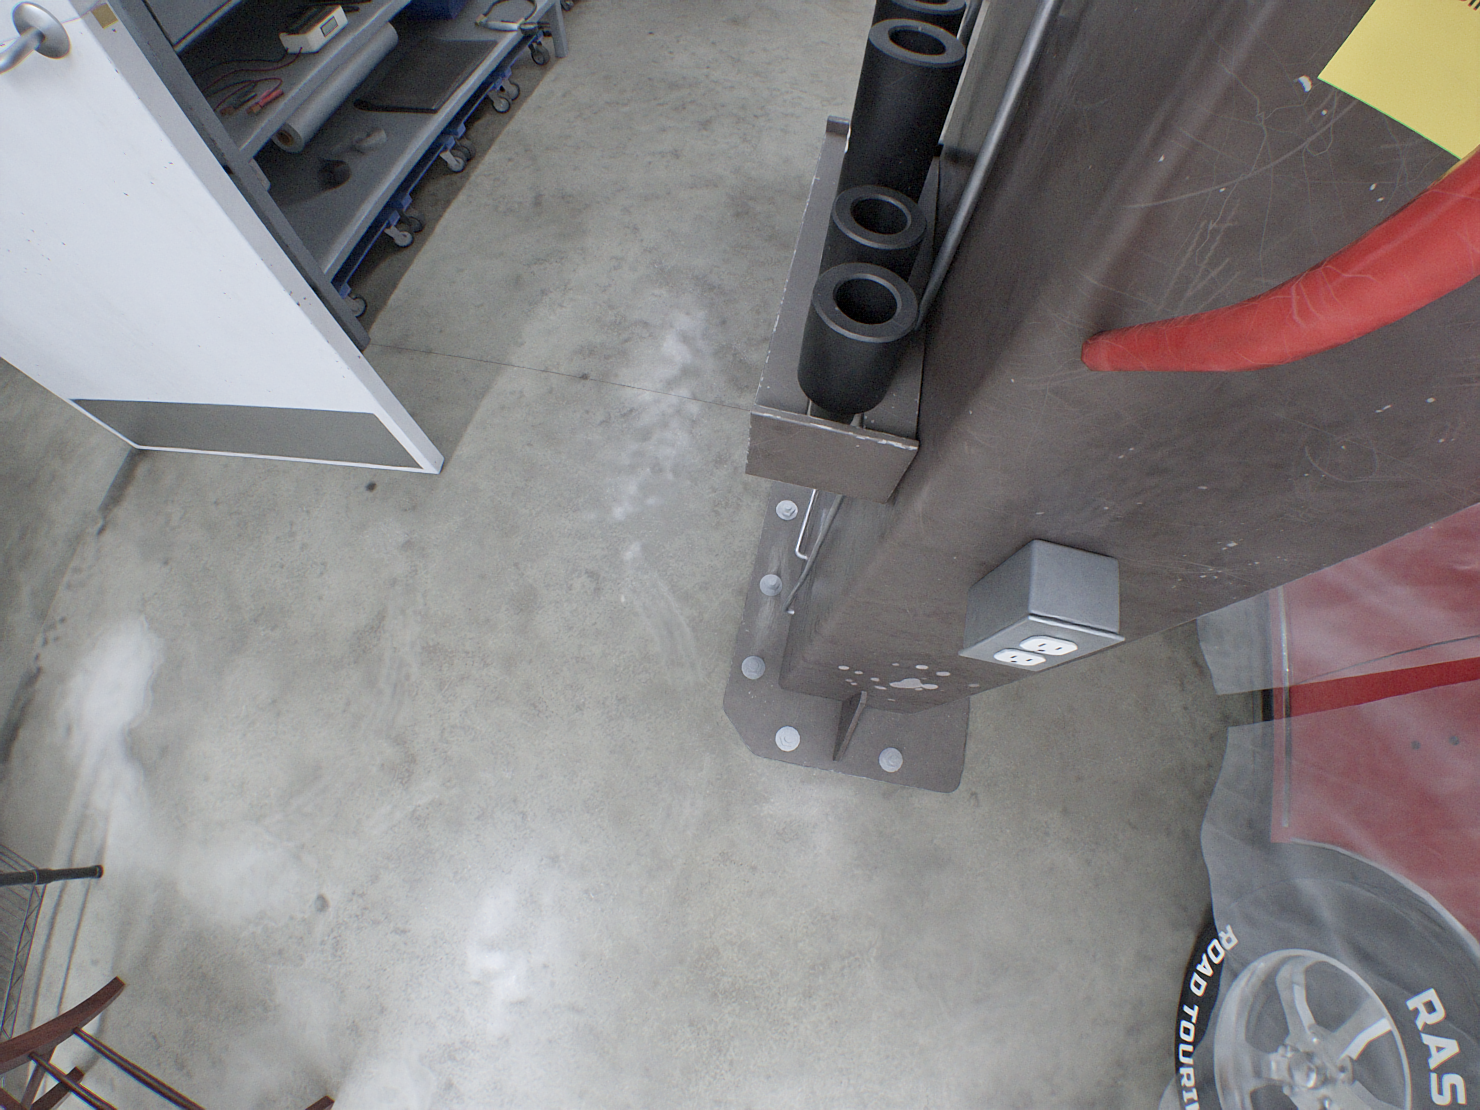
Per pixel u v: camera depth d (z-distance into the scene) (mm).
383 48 1452
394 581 1205
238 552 1204
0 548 1161
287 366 911
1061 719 1186
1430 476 213
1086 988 1007
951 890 1065
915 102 319
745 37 1994
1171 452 258
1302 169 127
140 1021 862
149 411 1076
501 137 1711
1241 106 119
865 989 999
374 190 1284
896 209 358
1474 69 84
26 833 951
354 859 1018
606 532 1268
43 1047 638
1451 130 99
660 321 1468
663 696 1161
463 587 1210
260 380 955
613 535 1267
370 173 1307
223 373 936
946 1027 979
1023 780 1141
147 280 700
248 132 889
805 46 1992
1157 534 329
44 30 342
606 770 1108
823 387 363
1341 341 86
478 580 1217
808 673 954
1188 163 138
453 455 1311
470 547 1240
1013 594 380
